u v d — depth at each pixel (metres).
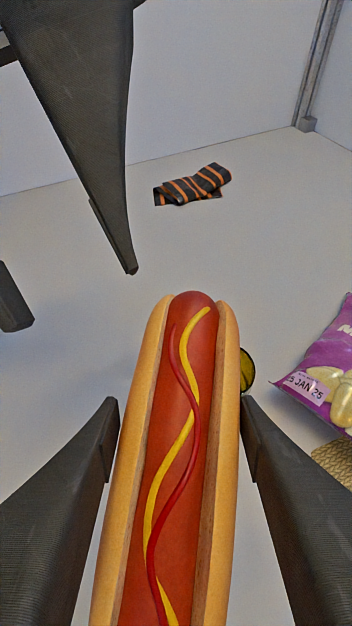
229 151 0.870
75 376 0.442
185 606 0.085
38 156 0.763
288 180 0.743
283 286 0.522
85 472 0.078
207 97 0.796
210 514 0.092
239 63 0.760
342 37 0.734
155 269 0.576
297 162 0.797
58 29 0.074
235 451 0.099
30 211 0.747
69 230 0.681
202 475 0.099
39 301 0.546
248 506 0.325
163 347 0.114
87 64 0.076
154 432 0.101
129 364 0.448
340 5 0.706
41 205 0.761
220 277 0.548
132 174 0.828
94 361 0.456
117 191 0.083
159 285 0.548
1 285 0.087
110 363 0.452
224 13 0.670
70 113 0.077
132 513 0.094
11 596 0.052
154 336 0.111
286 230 0.620
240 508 0.324
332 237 0.594
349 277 0.523
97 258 0.611
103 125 0.079
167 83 0.738
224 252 0.591
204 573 0.088
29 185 0.811
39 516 0.066
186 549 0.088
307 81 0.833
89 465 0.081
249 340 0.458
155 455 0.097
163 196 0.737
